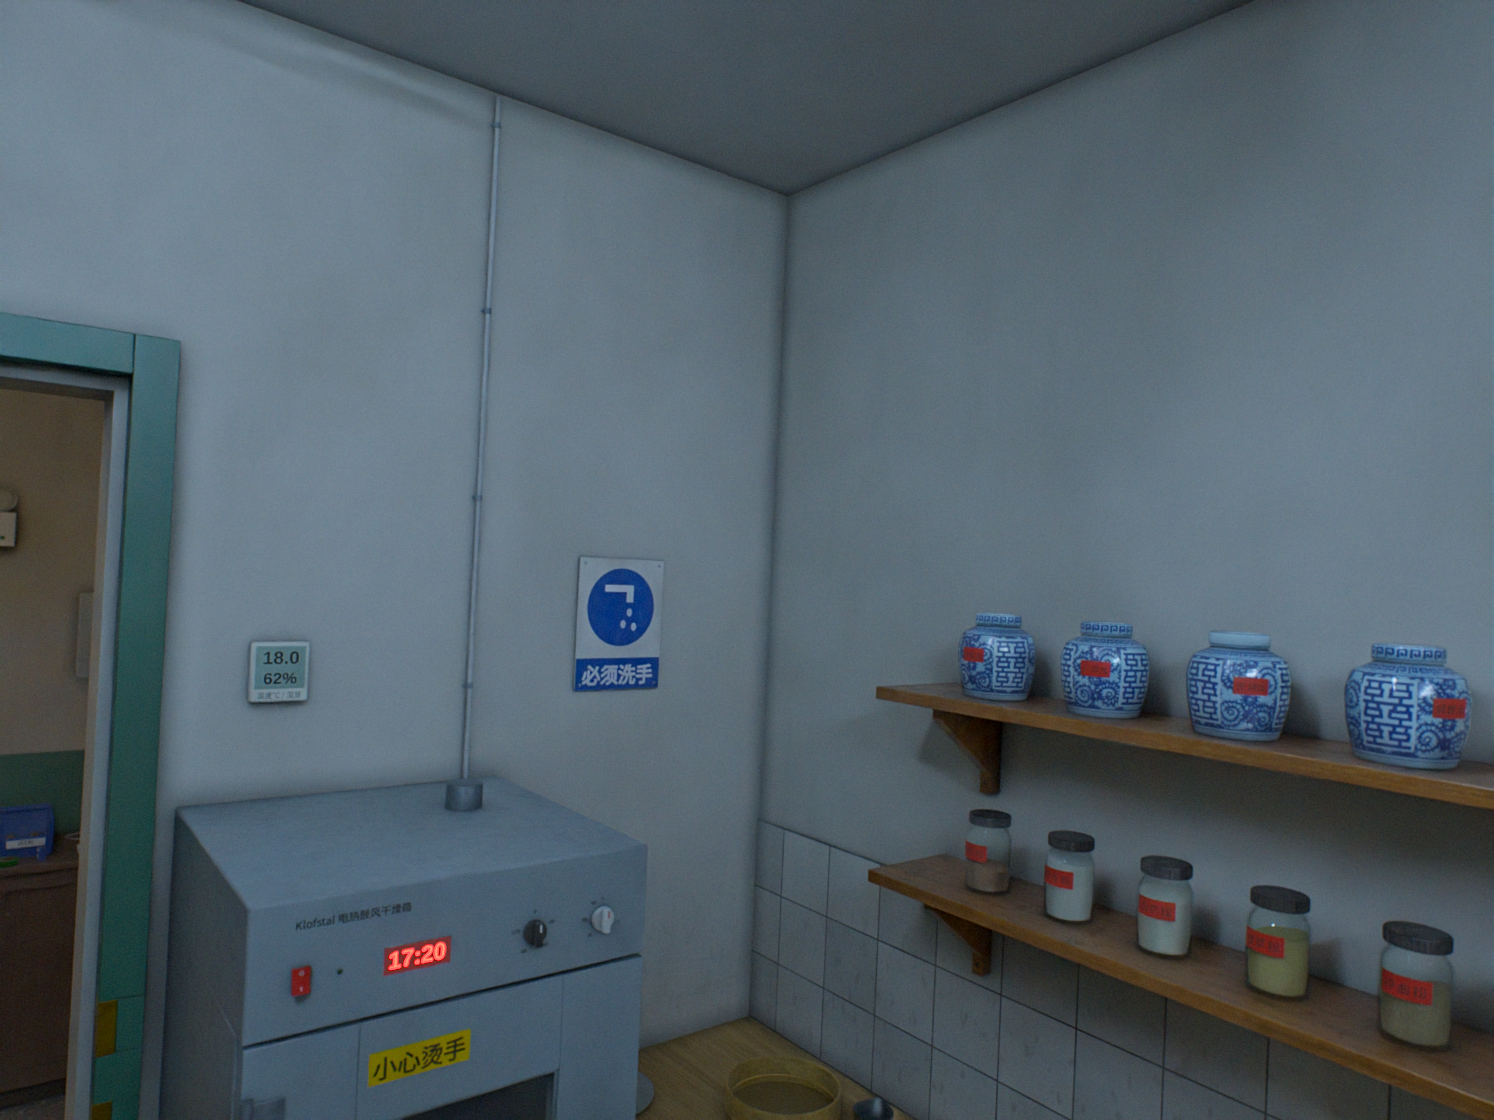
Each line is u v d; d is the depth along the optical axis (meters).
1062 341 1.694
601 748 2.019
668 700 2.118
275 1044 1.145
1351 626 1.319
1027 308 1.754
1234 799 1.430
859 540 2.062
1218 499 1.468
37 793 3.555
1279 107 1.424
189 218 1.548
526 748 1.916
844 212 2.145
